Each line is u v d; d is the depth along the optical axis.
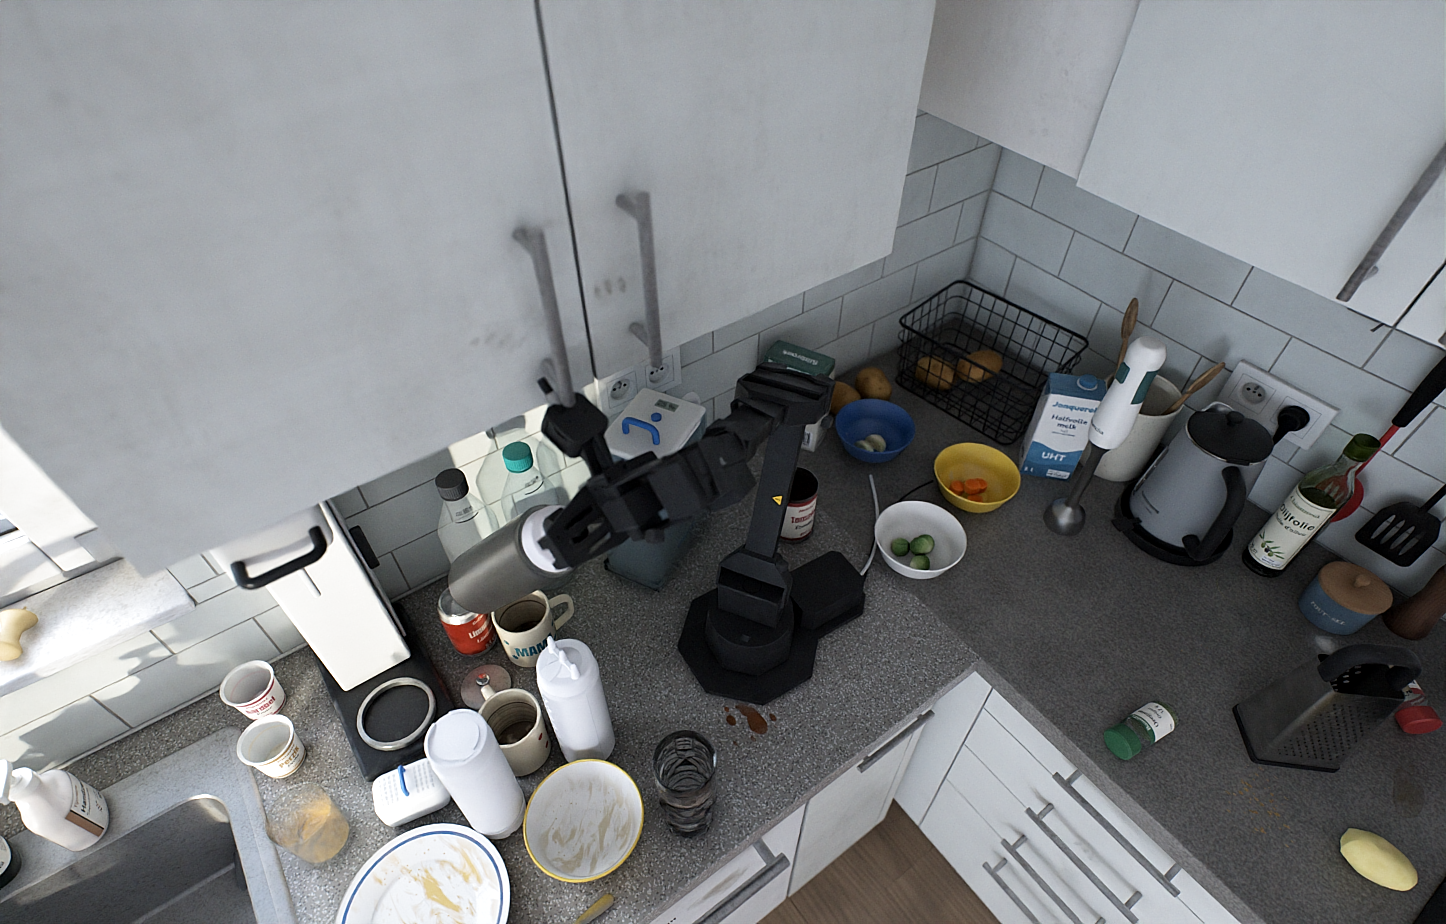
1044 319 1.481
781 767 1.037
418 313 0.593
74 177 0.425
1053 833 1.213
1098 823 1.167
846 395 1.477
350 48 0.464
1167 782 1.020
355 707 1.072
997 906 1.562
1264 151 0.828
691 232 0.706
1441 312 0.766
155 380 0.511
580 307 0.682
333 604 0.974
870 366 1.620
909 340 1.556
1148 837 1.086
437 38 0.488
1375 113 0.742
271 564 0.730
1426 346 1.059
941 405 1.535
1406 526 1.148
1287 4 0.761
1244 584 1.237
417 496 1.129
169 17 0.409
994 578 1.248
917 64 0.747
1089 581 1.242
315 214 0.507
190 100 0.434
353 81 0.475
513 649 1.104
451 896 0.911
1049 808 1.240
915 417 1.512
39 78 0.395
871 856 1.813
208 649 1.071
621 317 0.717
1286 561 1.208
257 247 0.499
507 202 0.582
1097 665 1.139
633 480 0.679
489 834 0.947
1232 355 1.274
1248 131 0.832
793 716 1.087
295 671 1.139
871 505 1.356
